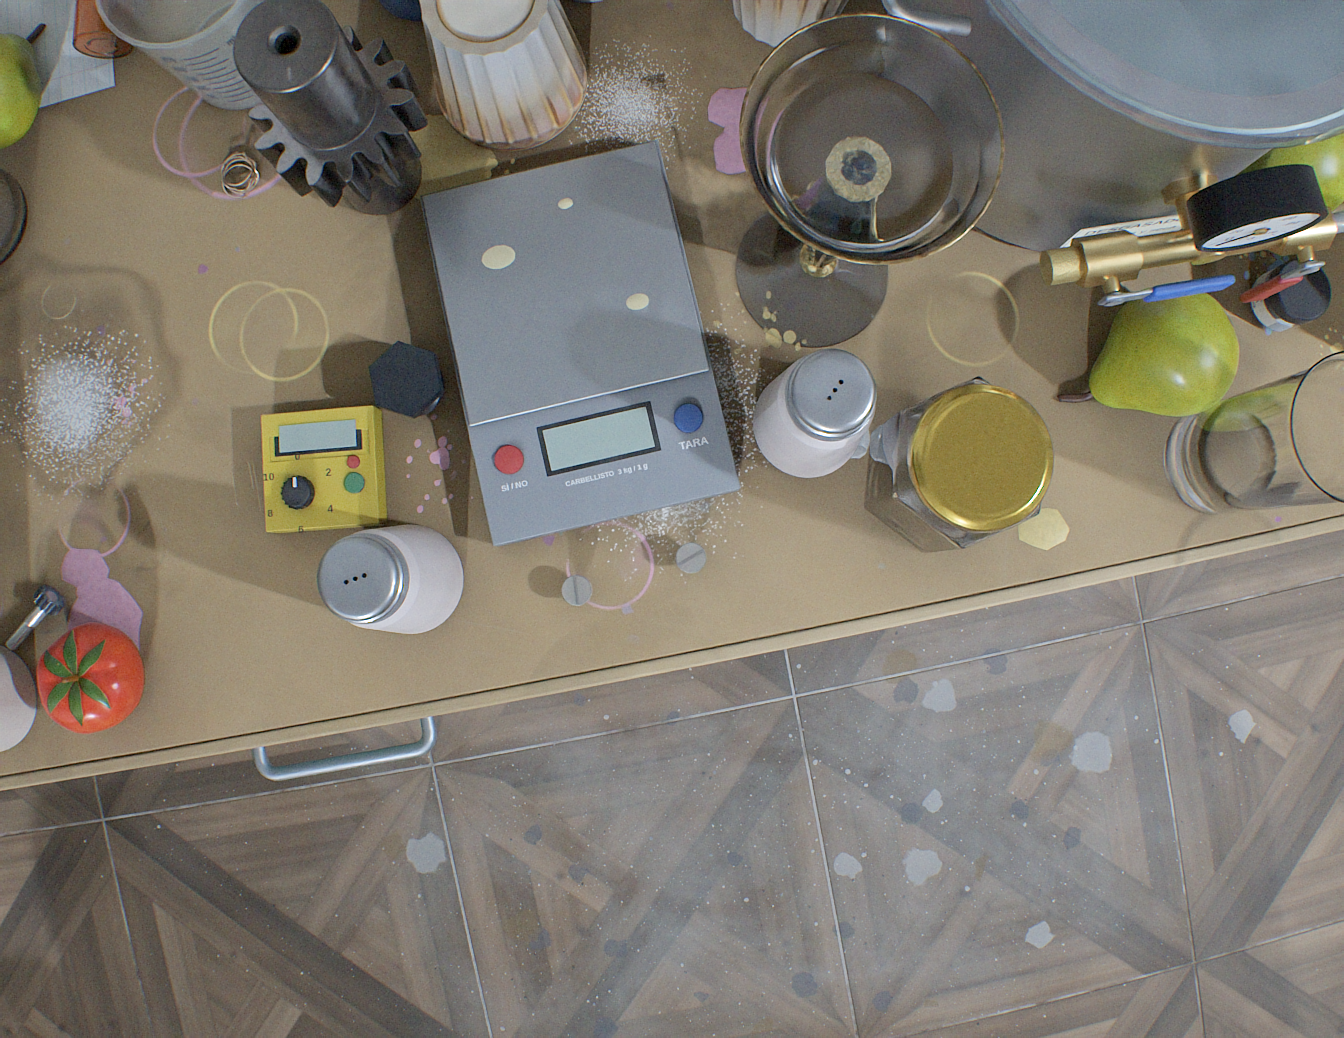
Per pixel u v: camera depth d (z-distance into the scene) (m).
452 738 1.445
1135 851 1.437
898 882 1.437
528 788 1.443
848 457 0.570
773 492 0.594
